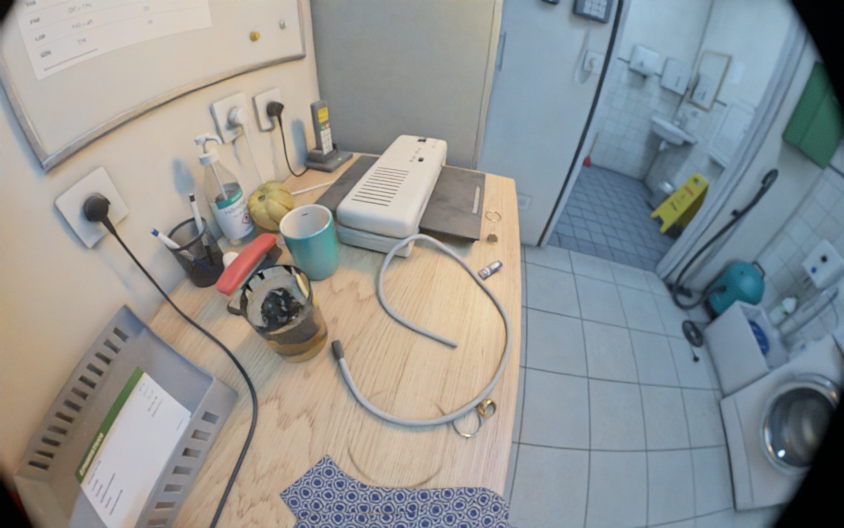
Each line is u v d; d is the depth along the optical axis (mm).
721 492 376
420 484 209
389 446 239
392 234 404
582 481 632
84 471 127
